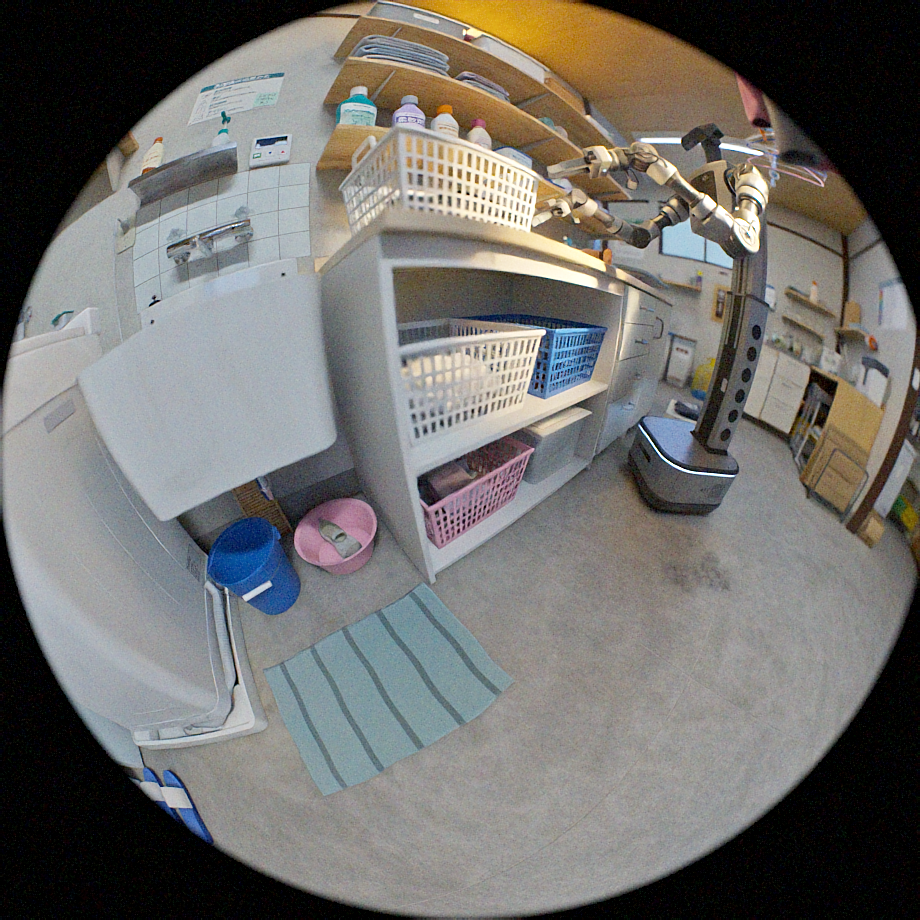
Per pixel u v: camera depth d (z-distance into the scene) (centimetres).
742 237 23.9
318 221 51.6
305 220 48.9
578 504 98.0
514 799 21.3
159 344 18.6
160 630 20.1
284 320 31.8
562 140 53.7
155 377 20.1
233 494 68.2
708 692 30.7
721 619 47.3
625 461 120.9
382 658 51.7
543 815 16.4
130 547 21.9
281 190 38.1
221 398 30.1
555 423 91.1
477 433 60.9
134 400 18.1
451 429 60.2
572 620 59.9
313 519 80.3
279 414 38.6
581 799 18.2
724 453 78.1
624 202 195.8
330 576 71.9
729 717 20.8
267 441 39.1
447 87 25.7
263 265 46.5
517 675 48.8
